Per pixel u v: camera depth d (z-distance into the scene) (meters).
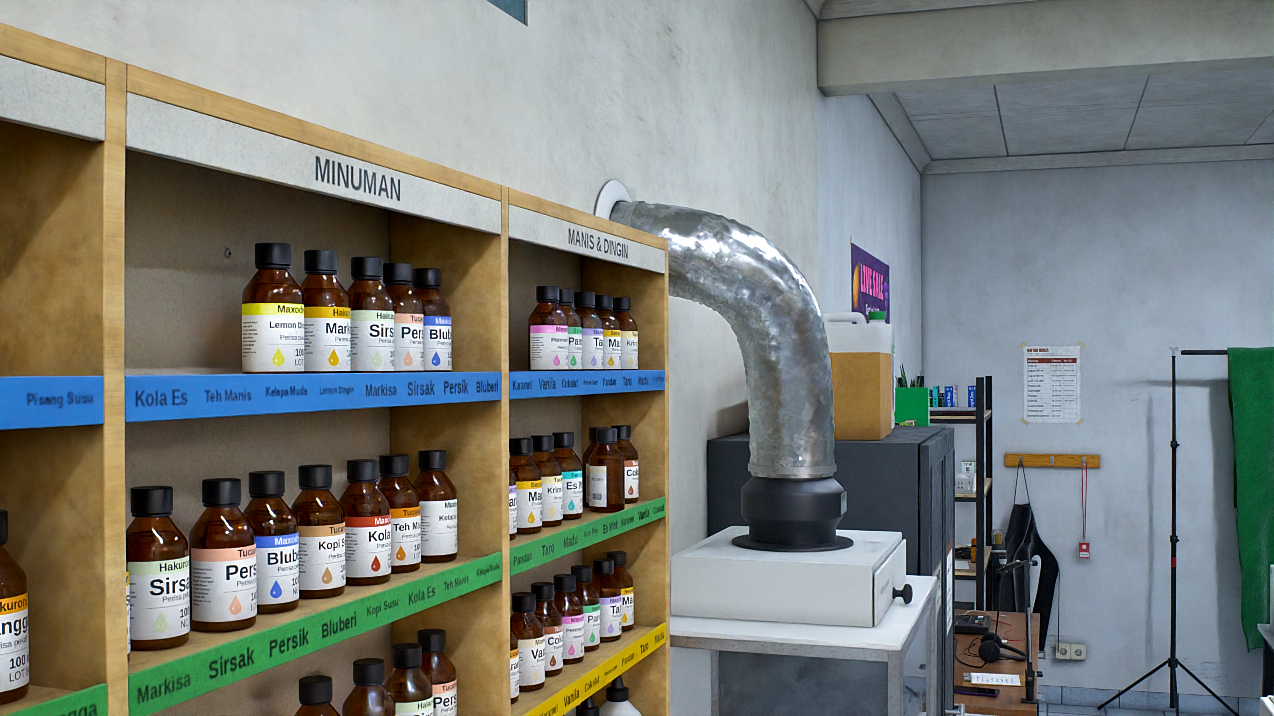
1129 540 6.402
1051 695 6.527
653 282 1.775
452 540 1.217
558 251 1.730
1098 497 6.455
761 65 3.009
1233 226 6.239
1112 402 6.434
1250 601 5.923
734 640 1.814
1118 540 6.420
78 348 0.721
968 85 3.710
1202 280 6.289
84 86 0.698
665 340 1.770
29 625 0.733
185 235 0.978
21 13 0.827
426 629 1.237
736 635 1.813
